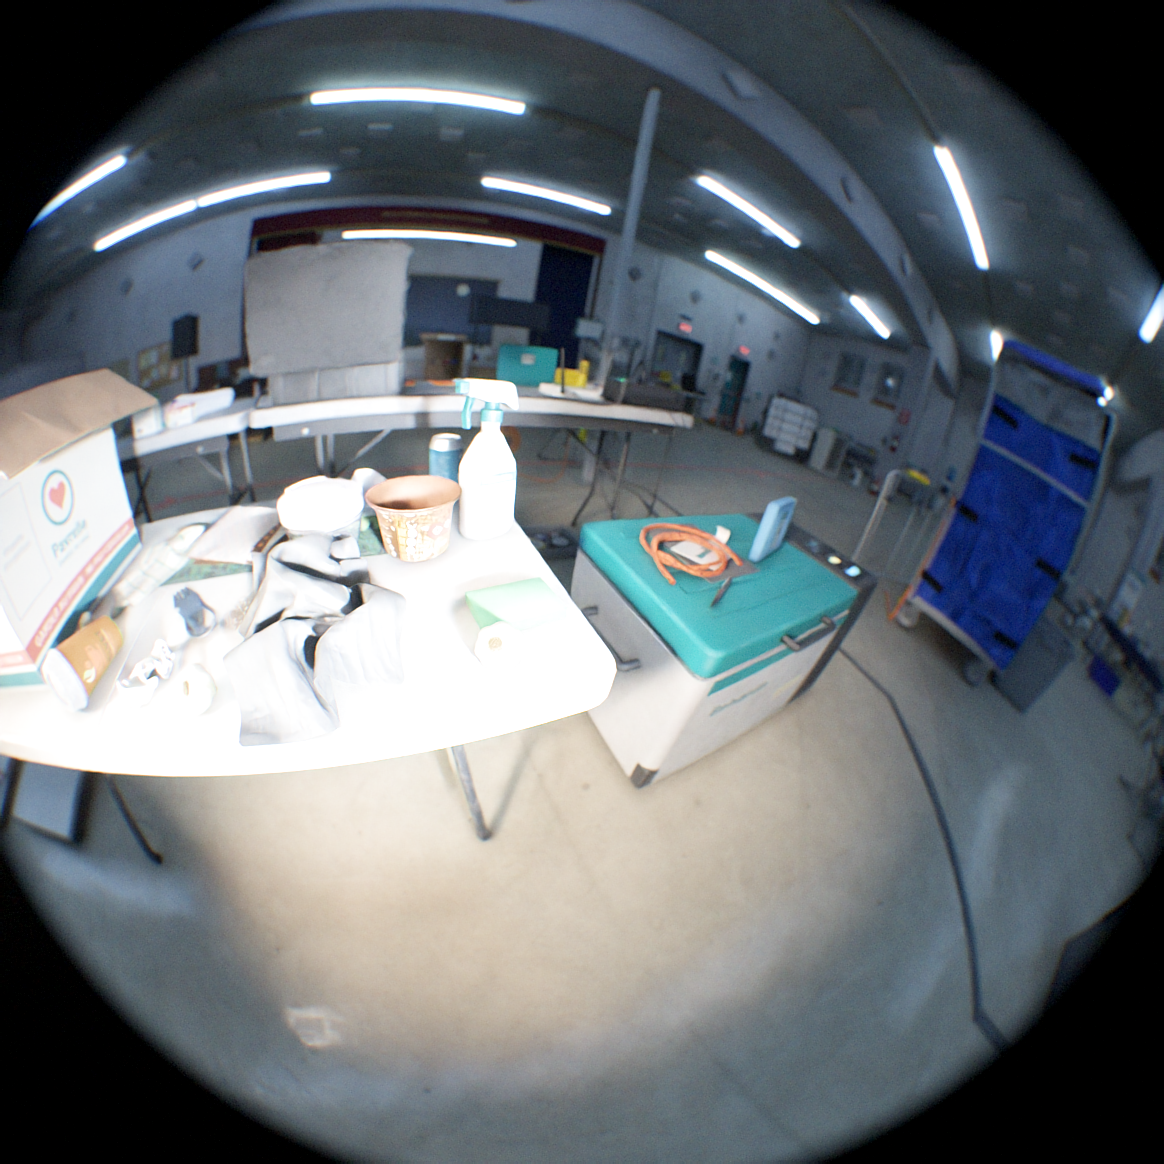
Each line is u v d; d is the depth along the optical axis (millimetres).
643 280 6508
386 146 2081
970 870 409
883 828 641
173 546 352
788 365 9637
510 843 631
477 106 1615
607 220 5031
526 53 639
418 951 377
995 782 659
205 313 3015
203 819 402
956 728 944
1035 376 600
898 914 396
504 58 879
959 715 1008
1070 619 2176
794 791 787
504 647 330
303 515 373
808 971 343
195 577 341
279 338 544
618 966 412
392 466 2528
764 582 751
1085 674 1252
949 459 6334
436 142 2248
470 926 452
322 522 391
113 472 254
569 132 2180
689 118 1270
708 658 541
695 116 1226
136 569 306
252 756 201
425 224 2952
